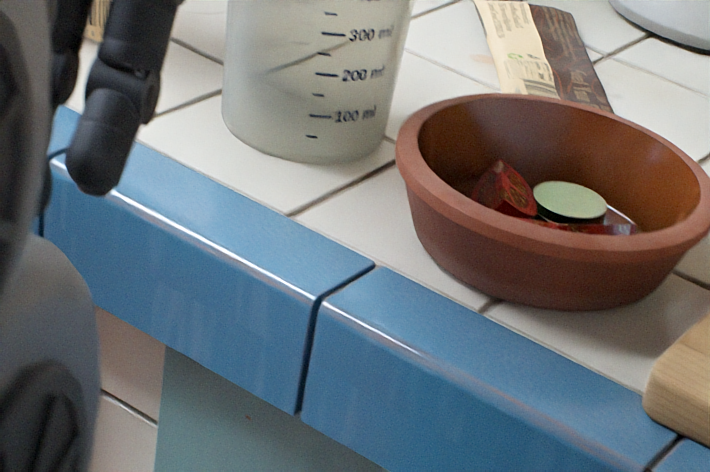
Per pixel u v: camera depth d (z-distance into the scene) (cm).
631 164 70.1
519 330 62.1
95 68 40.3
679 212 67.0
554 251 59.9
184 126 71.9
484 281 62.8
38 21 21.2
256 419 67.9
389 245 66.0
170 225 64.4
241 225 65.1
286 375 63.7
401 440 61.4
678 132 81.6
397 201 69.4
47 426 24.7
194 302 65.1
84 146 39.5
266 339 63.5
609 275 61.5
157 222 64.6
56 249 25.1
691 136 81.4
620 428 57.4
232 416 68.7
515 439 58.1
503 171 68.1
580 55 84.0
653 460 56.3
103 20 76.5
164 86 75.2
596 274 61.3
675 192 67.9
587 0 96.3
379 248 65.6
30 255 23.7
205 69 77.7
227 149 70.7
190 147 70.2
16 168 21.2
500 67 81.2
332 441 65.8
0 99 20.2
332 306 61.2
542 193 69.1
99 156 39.5
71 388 25.5
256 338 63.8
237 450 69.4
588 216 68.0
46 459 25.6
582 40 90.3
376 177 71.0
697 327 60.7
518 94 70.8
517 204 66.8
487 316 62.7
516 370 59.5
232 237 64.1
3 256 21.4
